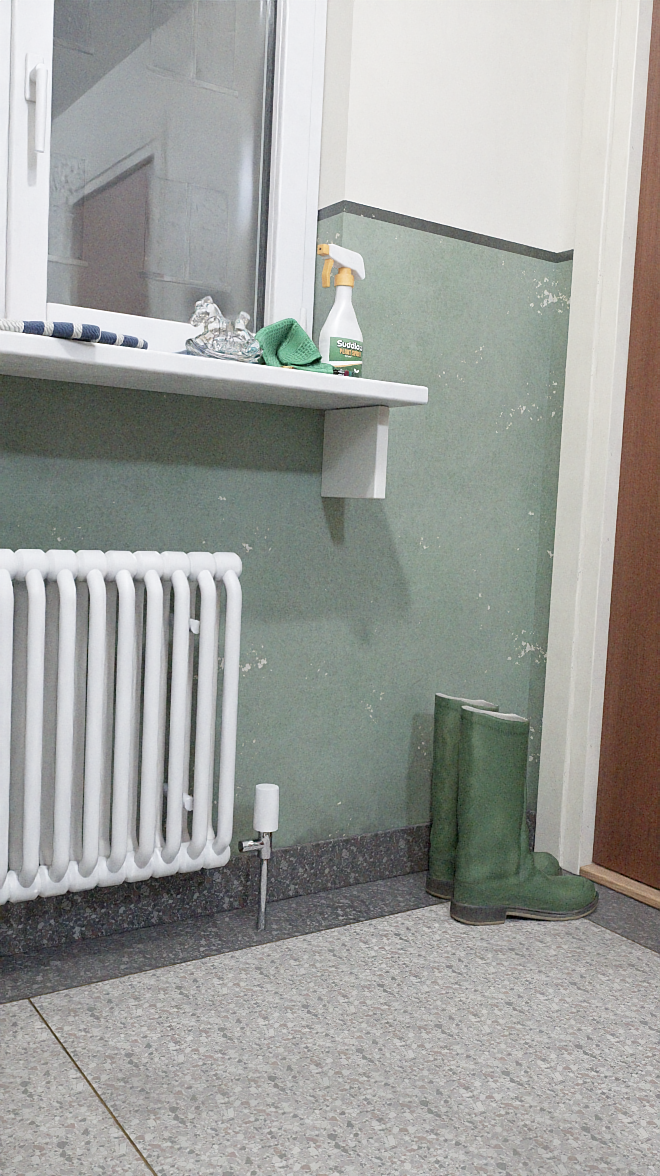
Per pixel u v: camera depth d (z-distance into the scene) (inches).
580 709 83.13
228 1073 52.28
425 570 80.52
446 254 78.70
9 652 56.64
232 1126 47.87
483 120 79.46
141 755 68.48
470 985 63.27
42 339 52.73
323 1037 56.26
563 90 83.77
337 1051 54.89
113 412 65.13
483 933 71.18
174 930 69.27
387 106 74.42
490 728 71.13
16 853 60.87
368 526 77.06
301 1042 55.63
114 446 65.38
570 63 83.75
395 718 80.26
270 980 62.67
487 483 83.25
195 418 68.33
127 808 61.58
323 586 75.31
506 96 80.50
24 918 64.56
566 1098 51.49
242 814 73.31
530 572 86.90
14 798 60.60
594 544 81.80
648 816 79.31
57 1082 50.77
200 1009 58.70
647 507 79.22
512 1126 48.92
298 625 74.42
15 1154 45.11
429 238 77.66
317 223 76.09
